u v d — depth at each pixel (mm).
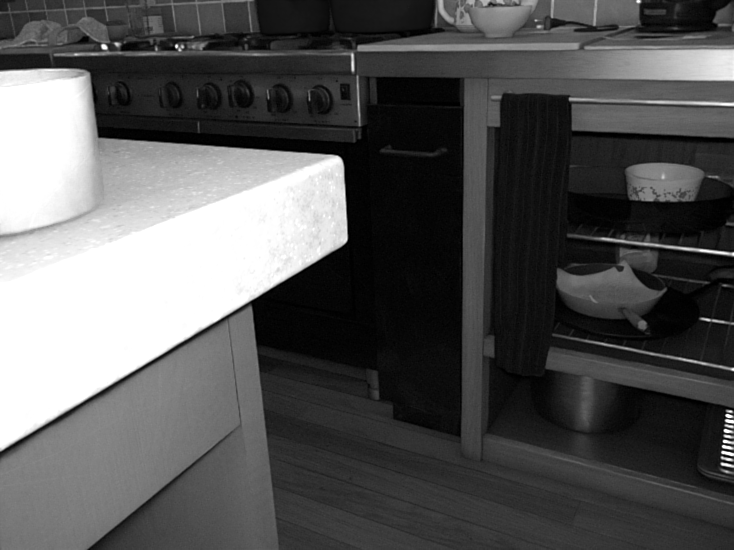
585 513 1452
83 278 228
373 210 1531
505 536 1400
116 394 294
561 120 1216
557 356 1439
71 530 283
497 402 1681
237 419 372
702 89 1143
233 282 297
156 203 287
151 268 254
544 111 1223
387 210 1513
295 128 1534
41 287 215
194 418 341
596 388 1557
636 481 1457
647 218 1351
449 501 1504
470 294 1484
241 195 297
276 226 318
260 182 313
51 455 269
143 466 314
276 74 1519
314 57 1444
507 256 1354
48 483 270
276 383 2004
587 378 1553
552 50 1212
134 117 1774
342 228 371
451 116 1369
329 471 1618
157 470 323
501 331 1418
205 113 1651
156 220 264
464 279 1479
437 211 1455
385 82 1437
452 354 1559
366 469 1619
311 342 1857
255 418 386
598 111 1233
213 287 286
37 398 219
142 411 309
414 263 1526
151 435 316
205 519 422
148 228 255
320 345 1845
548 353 1447
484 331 1511
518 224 1314
